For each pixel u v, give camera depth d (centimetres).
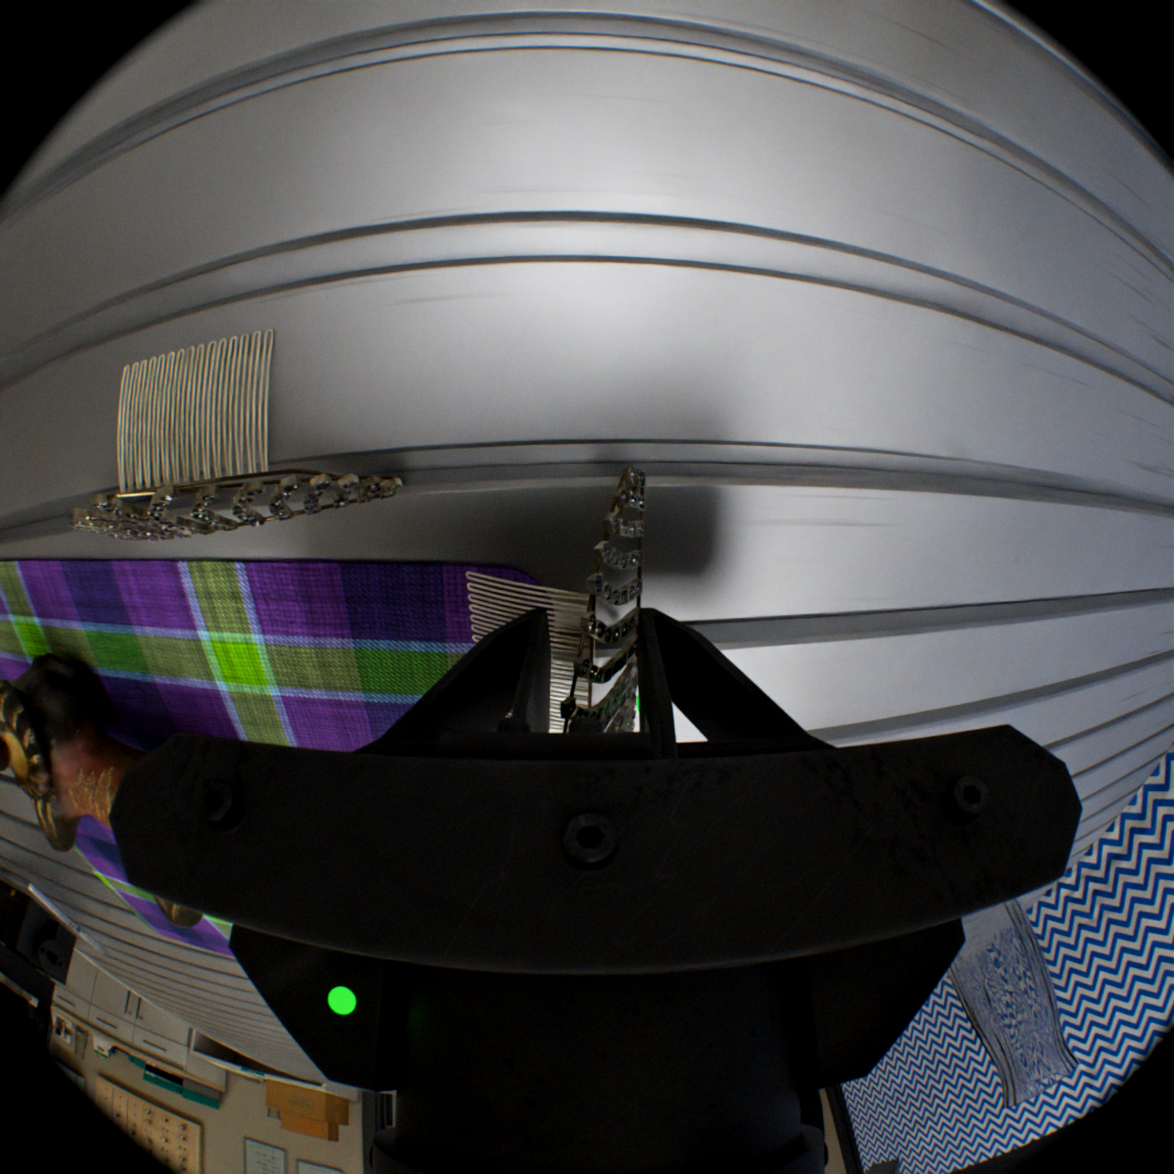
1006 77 6.6
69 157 5.3
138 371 9.4
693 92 7.9
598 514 13.1
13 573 11.1
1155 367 11.5
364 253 10.1
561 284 10.1
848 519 13.8
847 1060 5.0
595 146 8.5
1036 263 9.9
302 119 7.1
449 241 10.3
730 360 11.3
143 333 8.9
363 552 12.9
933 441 12.8
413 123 7.8
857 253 10.3
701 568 14.2
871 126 8.2
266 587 12.9
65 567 11.5
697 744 9.0
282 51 5.9
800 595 15.0
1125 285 9.9
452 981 5.3
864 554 14.5
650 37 7.7
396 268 9.6
